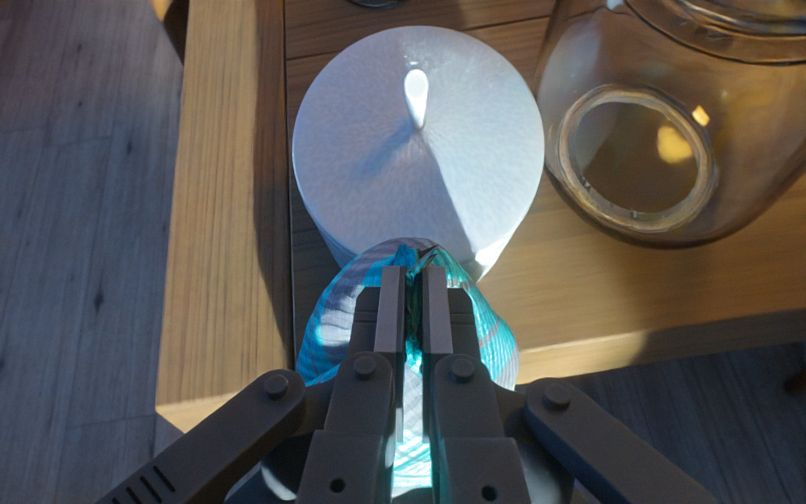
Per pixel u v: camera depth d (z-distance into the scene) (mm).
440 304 127
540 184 271
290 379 106
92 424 1022
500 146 226
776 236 247
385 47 258
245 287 260
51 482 982
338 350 186
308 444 103
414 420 170
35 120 1384
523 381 267
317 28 335
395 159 226
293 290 258
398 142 229
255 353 245
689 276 243
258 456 95
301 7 345
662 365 975
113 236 1205
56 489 975
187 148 302
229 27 342
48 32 1530
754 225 251
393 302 129
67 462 995
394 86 244
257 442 94
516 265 253
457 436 92
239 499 108
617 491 81
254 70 324
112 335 1099
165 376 244
